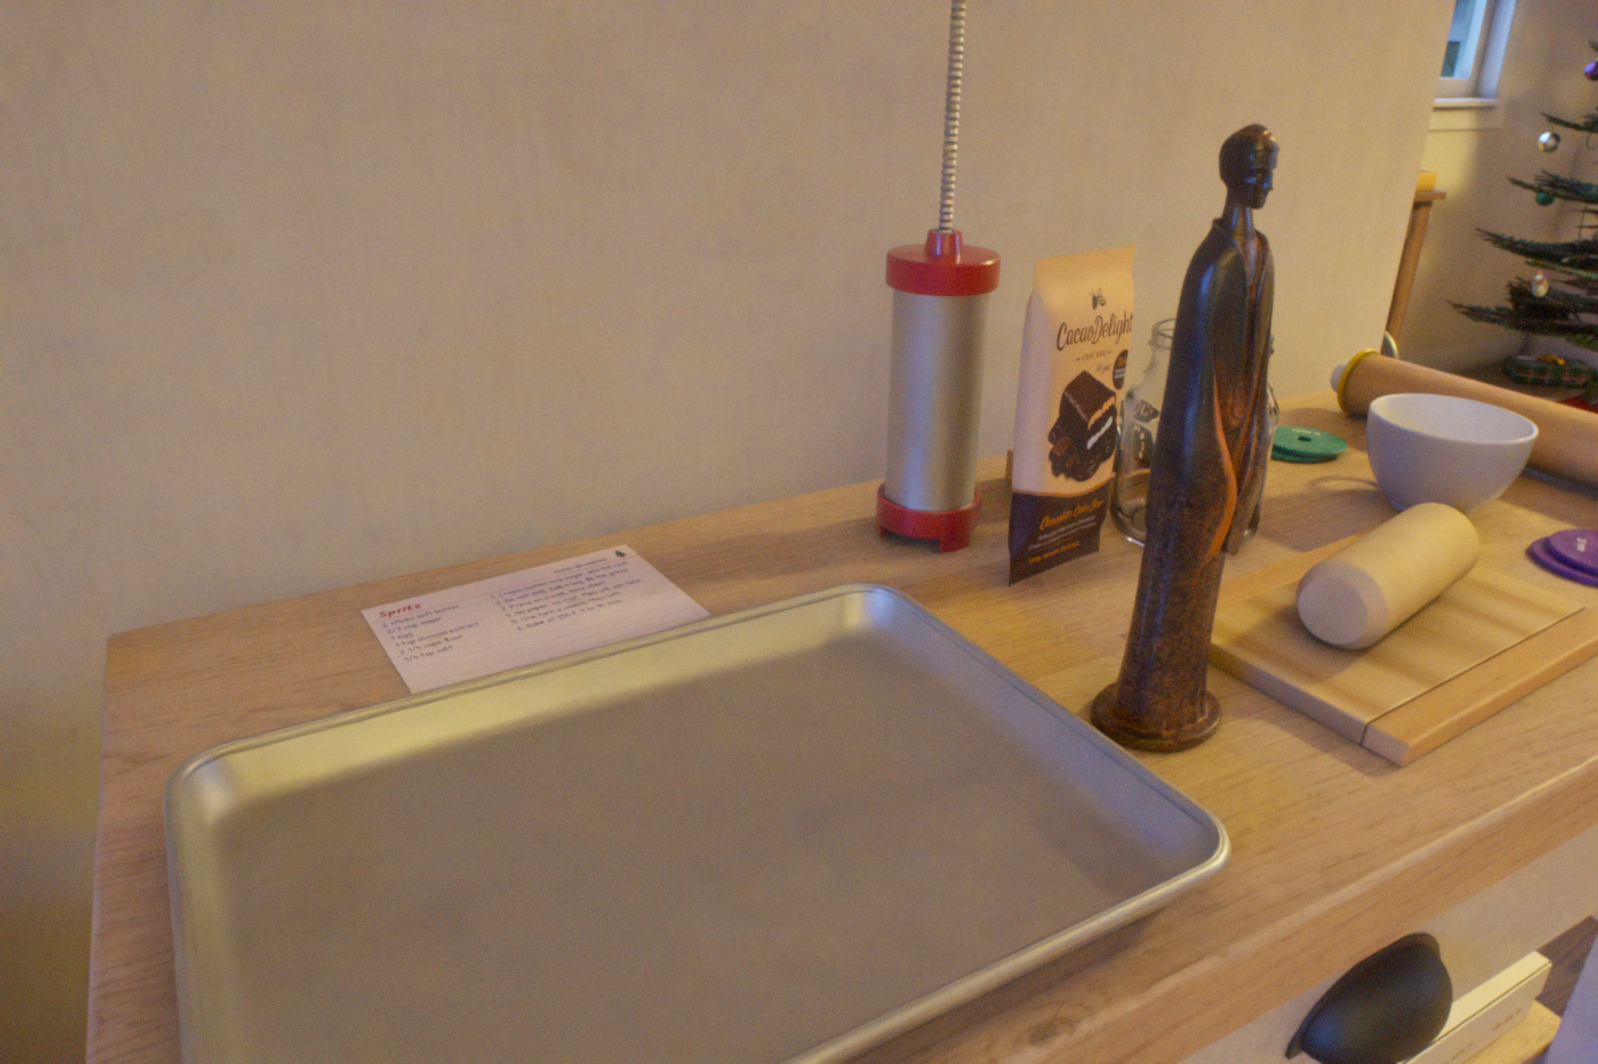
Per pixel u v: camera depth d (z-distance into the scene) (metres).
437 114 0.576
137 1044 0.327
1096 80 0.769
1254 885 0.395
